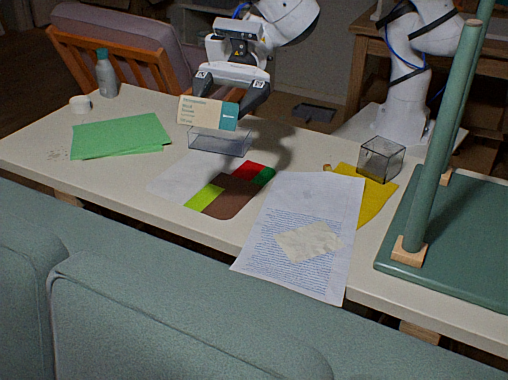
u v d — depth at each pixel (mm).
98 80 1497
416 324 862
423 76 1368
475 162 2463
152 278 814
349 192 1120
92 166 1201
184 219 1039
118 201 1088
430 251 940
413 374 717
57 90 3325
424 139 1502
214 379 693
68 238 946
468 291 857
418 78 1366
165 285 800
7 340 932
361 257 954
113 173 1177
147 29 2018
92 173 1176
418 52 1403
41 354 939
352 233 1009
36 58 3799
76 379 848
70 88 3356
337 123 3006
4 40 4121
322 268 926
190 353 715
